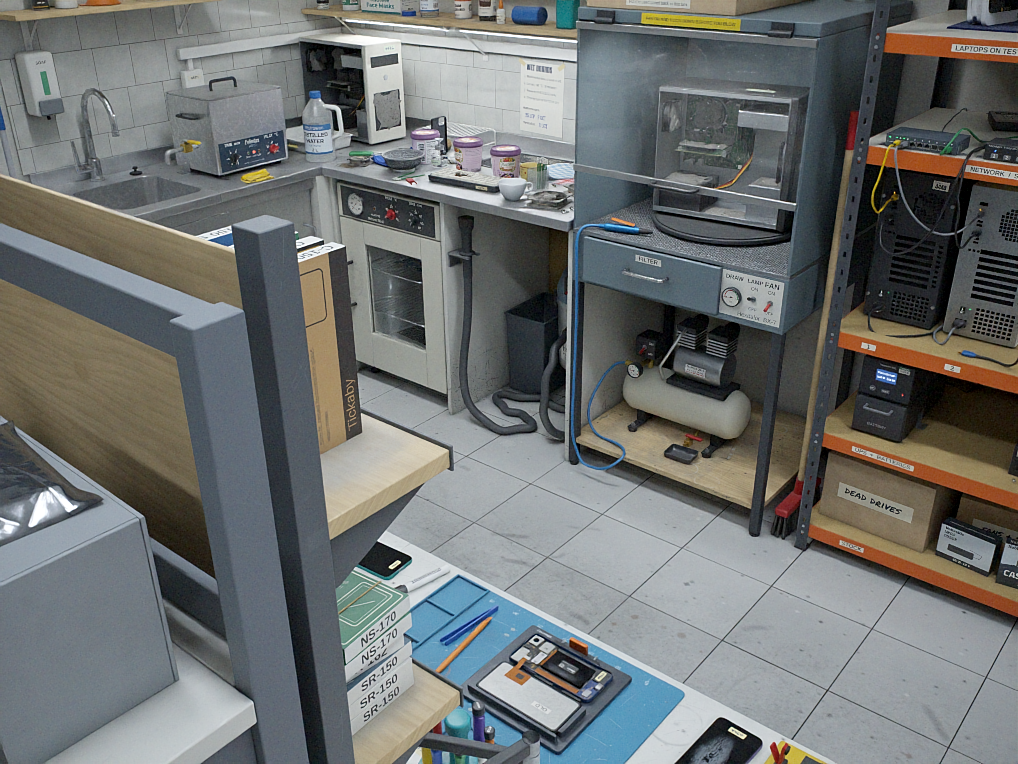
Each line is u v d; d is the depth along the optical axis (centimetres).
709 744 134.0
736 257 284.9
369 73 392.8
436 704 96.4
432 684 98.9
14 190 83.8
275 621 72.0
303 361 68.9
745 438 343.1
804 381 353.1
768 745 134.8
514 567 297.8
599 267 309.0
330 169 374.4
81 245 79.5
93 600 66.8
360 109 431.0
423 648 152.6
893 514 286.4
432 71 412.4
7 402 103.1
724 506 325.6
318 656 79.3
